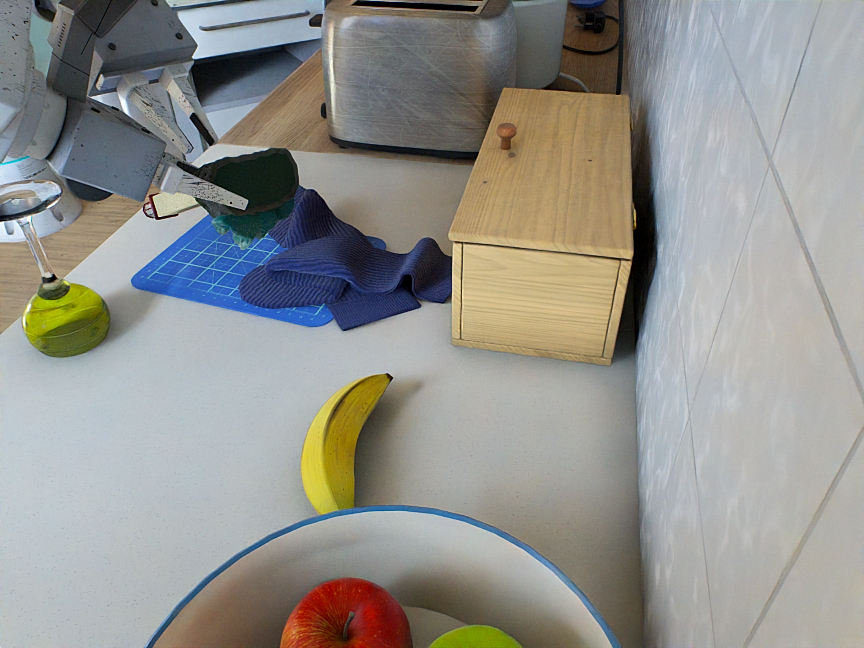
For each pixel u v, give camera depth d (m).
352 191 0.910
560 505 0.514
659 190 0.621
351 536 0.438
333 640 0.368
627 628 0.439
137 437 0.571
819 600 0.187
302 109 1.140
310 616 0.371
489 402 0.599
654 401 0.502
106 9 0.467
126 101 2.247
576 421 0.581
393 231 0.829
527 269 0.589
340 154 1.005
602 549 0.484
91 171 0.479
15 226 1.081
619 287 0.581
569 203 0.621
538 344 0.636
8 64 0.415
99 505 0.517
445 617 0.437
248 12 1.882
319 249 0.745
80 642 0.435
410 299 0.712
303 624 0.367
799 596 0.201
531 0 1.075
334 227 0.823
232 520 0.506
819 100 0.237
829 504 0.189
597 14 1.459
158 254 0.792
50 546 0.490
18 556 0.484
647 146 0.770
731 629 0.260
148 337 0.674
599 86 1.214
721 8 0.436
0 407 0.599
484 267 0.597
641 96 0.925
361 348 0.658
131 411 0.594
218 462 0.549
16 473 0.542
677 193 0.517
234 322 0.691
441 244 0.805
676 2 0.672
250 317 0.697
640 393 0.579
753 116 0.322
